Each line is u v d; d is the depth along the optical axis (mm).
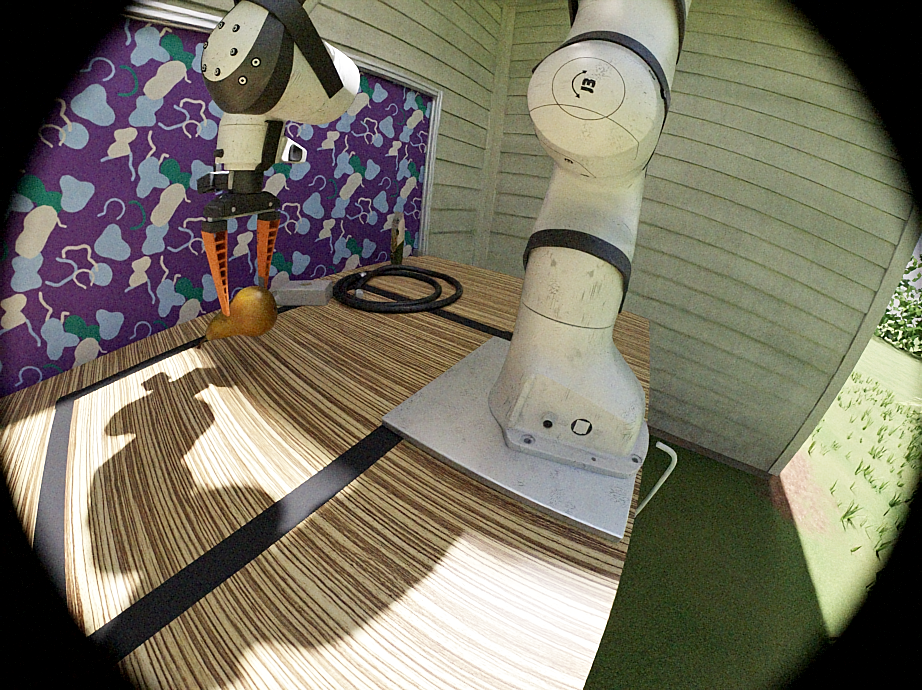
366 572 191
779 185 739
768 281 916
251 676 94
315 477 266
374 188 871
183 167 382
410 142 907
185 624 104
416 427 336
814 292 780
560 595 184
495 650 143
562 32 961
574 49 132
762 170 766
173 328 475
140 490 179
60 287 241
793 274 824
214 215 254
